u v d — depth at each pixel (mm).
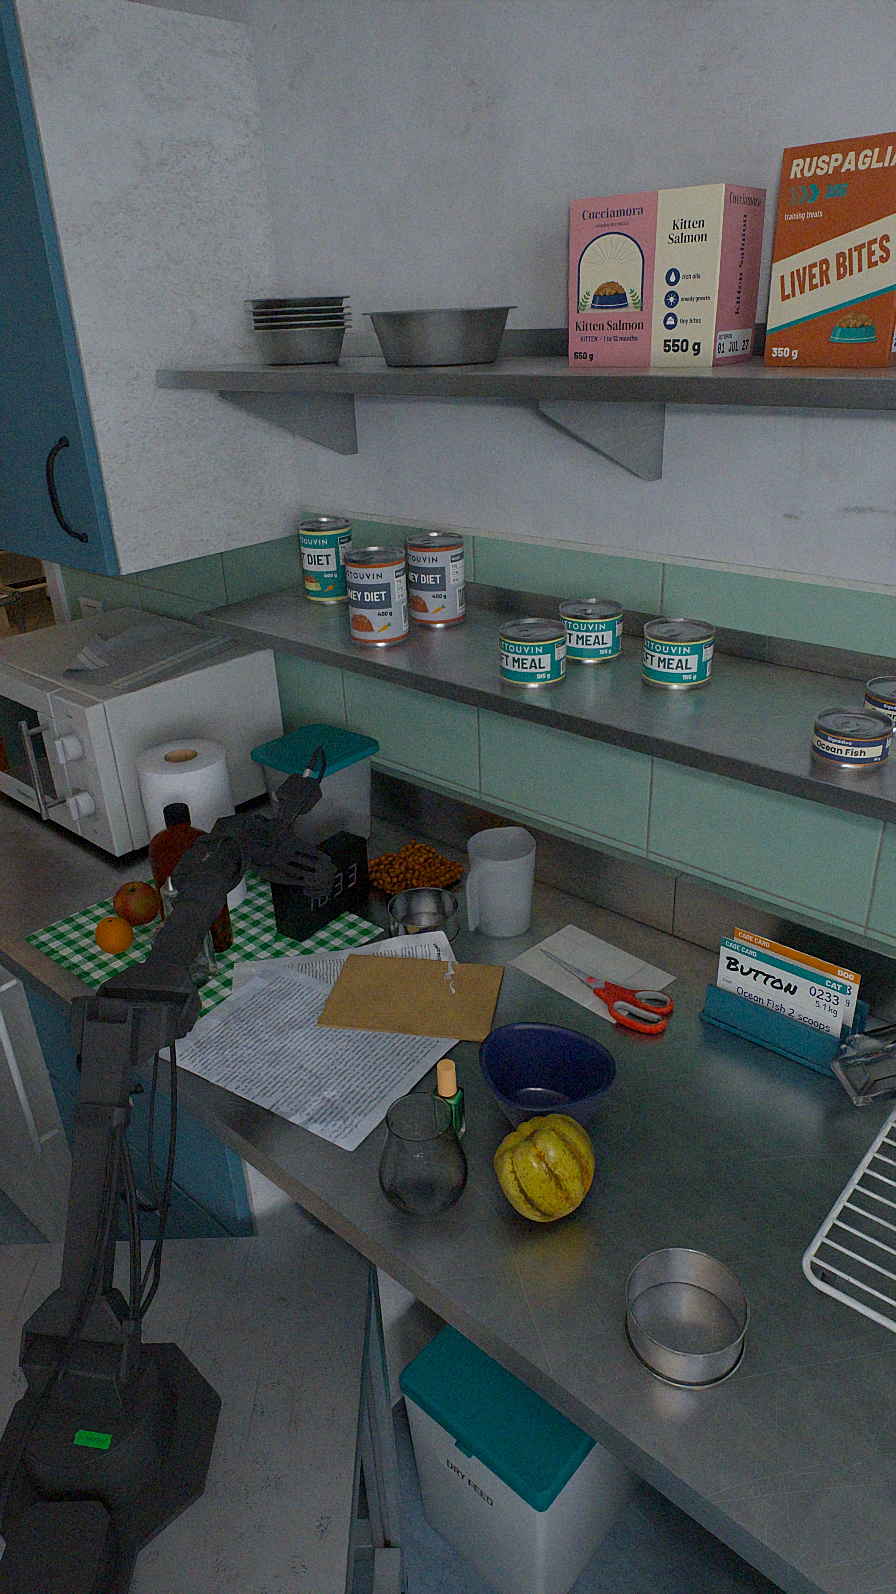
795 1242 908
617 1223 934
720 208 833
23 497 1458
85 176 1206
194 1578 847
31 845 1660
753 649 1139
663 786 1302
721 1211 942
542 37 1056
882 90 871
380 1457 1290
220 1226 1252
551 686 1089
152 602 1991
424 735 1583
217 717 1649
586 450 1199
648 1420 769
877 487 991
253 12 1300
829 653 1080
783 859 1219
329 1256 1131
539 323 1181
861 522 1014
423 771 1616
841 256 788
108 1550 836
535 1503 1232
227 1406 980
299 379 1106
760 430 1050
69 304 1239
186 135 1284
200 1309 1077
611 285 914
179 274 1328
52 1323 883
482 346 1076
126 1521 881
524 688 1087
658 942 1339
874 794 828
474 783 1544
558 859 1446
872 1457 738
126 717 1521
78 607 2209
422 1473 1457
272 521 1551
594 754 1361
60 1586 798
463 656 1196
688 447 1110
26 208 1193
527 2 1053
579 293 935
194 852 1174
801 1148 1007
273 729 1747
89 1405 888
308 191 1345
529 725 1423
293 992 1268
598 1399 786
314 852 1291
